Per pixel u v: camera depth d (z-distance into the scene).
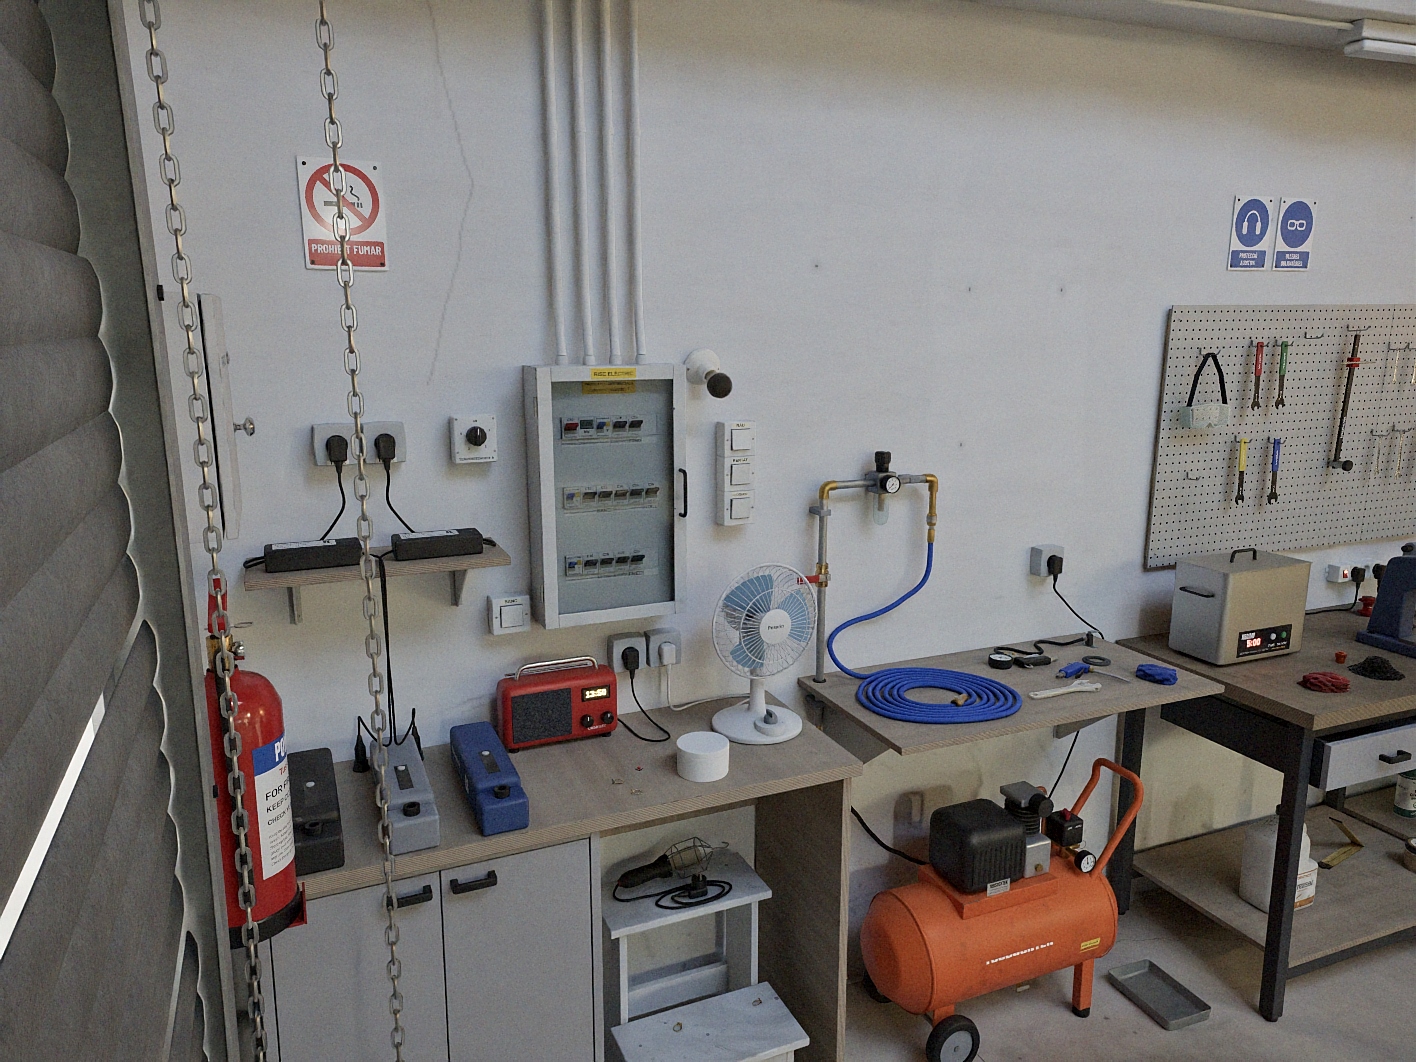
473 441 2.047
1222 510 3.037
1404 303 3.217
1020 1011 2.693
